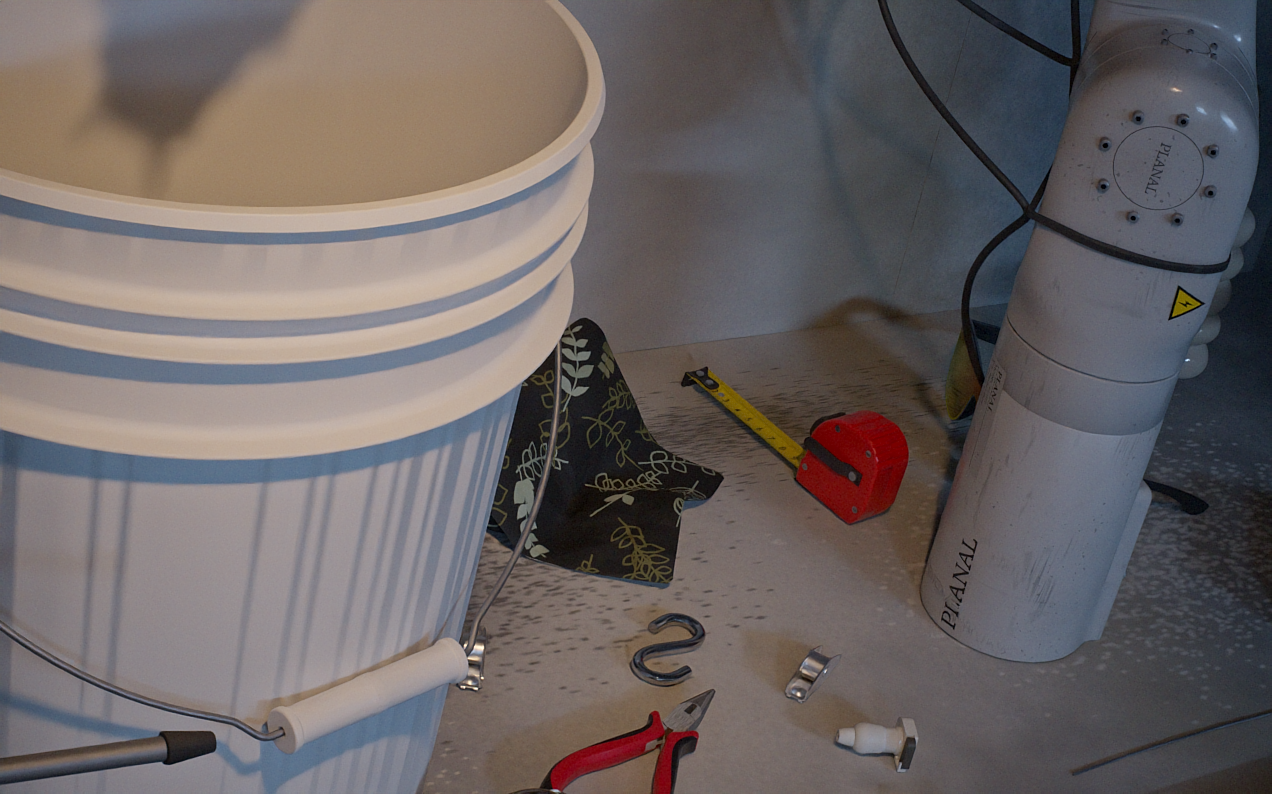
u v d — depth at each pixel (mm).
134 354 737
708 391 1368
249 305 743
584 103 839
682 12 1291
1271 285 1669
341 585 835
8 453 771
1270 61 1567
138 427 762
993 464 1176
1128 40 1099
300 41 997
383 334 774
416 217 750
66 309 739
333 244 744
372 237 751
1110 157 1074
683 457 1324
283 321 754
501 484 1203
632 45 1286
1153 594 1296
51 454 769
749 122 1360
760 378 1415
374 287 763
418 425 800
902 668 1193
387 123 998
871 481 1271
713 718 1130
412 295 769
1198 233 1084
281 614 827
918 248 1490
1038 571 1186
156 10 989
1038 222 1105
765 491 1310
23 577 798
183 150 1024
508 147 948
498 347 837
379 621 863
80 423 759
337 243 745
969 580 1205
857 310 1492
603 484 1277
